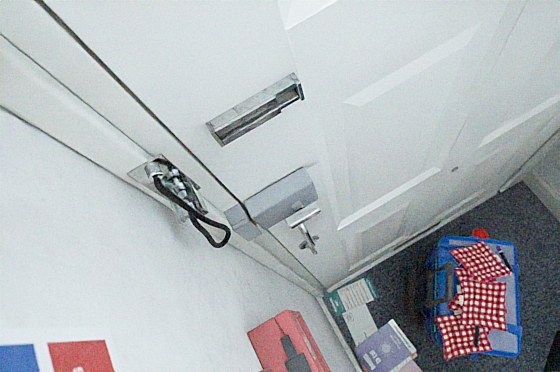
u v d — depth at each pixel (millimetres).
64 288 175
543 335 1510
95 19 205
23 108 210
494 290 1177
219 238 523
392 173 729
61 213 205
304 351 381
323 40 310
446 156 811
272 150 418
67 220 206
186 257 354
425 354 1561
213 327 321
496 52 502
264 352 387
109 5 203
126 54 232
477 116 676
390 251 1614
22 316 144
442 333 1198
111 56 228
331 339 1228
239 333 378
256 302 521
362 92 430
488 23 443
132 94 269
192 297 314
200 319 305
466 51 464
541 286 1569
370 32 331
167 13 223
